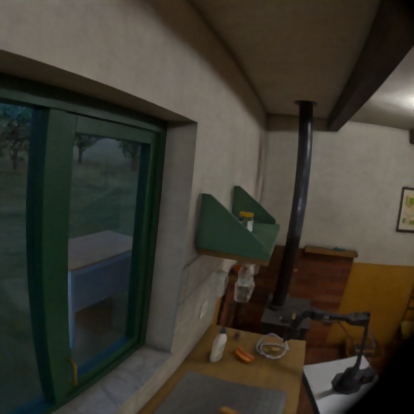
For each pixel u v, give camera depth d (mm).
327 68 1144
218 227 985
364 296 2007
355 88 1024
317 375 986
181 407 827
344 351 1845
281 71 1367
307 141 1886
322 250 2214
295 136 2486
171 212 988
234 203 1487
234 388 924
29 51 359
